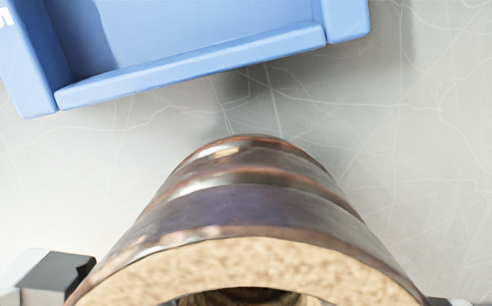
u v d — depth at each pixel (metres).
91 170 0.145
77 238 0.155
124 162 0.144
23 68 0.108
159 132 0.140
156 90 0.135
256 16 0.121
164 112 0.137
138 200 0.150
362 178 0.147
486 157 0.144
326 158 0.144
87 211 0.151
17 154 0.143
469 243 0.157
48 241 0.156
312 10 0.119
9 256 0.158
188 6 0.120
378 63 0.132
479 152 0.143
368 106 0.137
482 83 0.134
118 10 0.121
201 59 0.107
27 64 0.107
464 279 0.164
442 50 0.130
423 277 0.163
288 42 0.106
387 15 0.126
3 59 0.107
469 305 0.089
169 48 0.125
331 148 0.143
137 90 0.110
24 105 0.112
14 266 0.082
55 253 0.088
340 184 0.148
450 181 0.148
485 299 0.168
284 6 0.120
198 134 0.140
